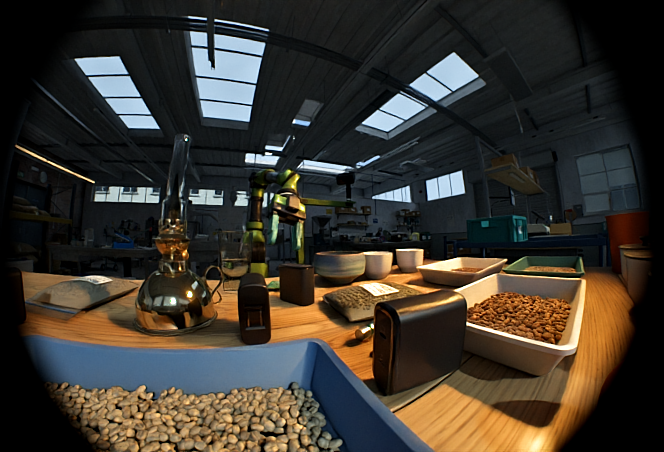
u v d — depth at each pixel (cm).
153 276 19.0
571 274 18.8
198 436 5.5
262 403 8.7
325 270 42.9
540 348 7.6
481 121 360.0
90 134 273.2
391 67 274.6
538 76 215.0
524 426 5.1
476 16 154.7
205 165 666.2
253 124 446.3
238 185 861.3
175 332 17.0
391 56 254.4
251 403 8.6
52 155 344.6
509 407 6.7
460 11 156.8
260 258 75.7
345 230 621.5
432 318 10.9
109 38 140.1
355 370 13.7
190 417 6.7
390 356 10.4
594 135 236.5
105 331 13.5
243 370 10.5
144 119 381.7
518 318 15.3
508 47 183.7
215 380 9.6
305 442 6.3
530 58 188.1
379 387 11.4
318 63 275.0
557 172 332.2
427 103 299.9
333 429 7.5
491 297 24.1
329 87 333.2
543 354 7.6
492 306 19.7
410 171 826.7
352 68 234.5
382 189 991.7
